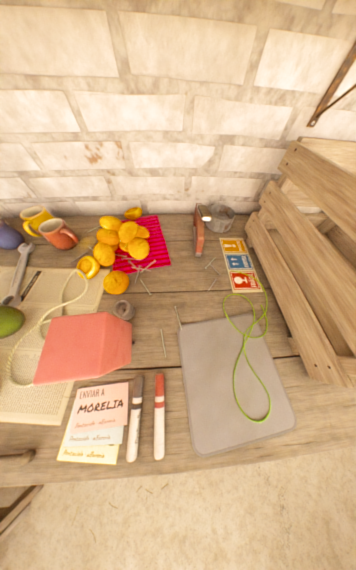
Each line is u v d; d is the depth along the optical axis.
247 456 0.223
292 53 0.253
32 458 0.205
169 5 0.211
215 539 0.595
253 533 0.606
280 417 0.249
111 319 0.187
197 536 0.598
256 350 0.313
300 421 0.249
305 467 0.726
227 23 0.226
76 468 0.208
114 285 0.357
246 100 0.310
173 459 0.219
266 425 0.243
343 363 0.220
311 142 0.279
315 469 0.722
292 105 0.318
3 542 0.564
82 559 0.553
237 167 0.441
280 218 0.338
